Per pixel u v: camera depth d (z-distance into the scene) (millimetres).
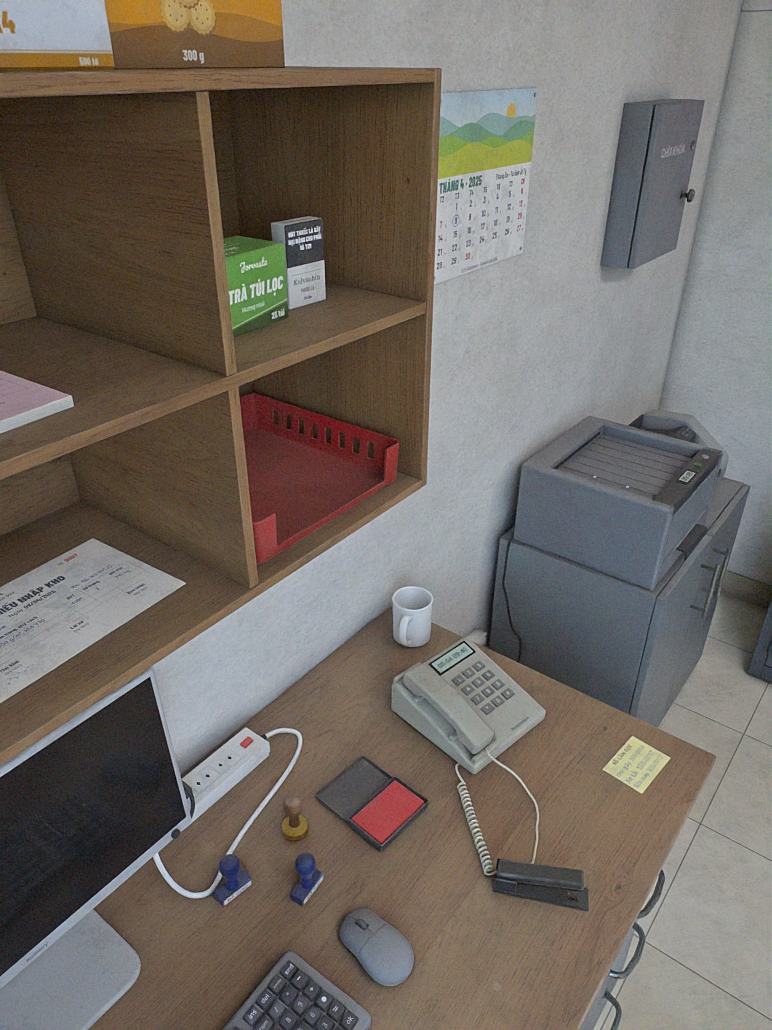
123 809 929
